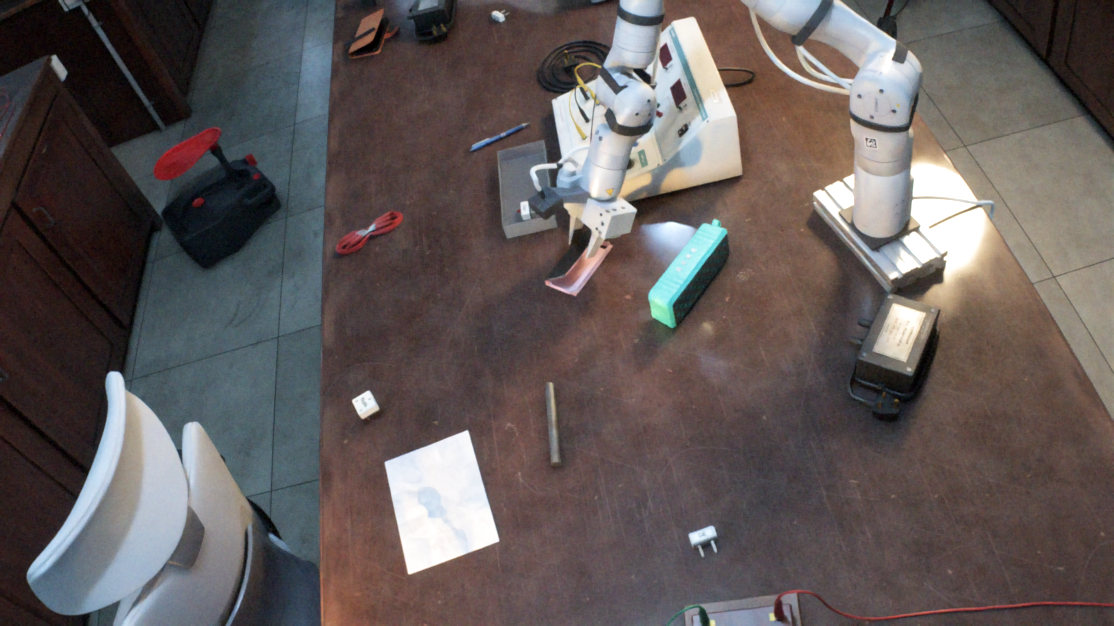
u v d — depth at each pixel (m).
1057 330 1.273
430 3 2.187
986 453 1.185
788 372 1.355
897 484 1.195
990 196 2.579
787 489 1.235
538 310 1.555
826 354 1.358
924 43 3.093
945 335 1.323
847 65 1.771
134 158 3.904
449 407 1.470
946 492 1.167
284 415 2.713
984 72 2.926
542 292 1.579
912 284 1.397
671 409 1.366
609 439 1.360
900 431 1.244
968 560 1.099
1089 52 2.475
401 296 1.657
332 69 2.231
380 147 1.964
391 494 1.390
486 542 1.297
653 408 1.375
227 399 2.813
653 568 1.211
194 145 3.119
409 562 1.306
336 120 2.077
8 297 2.372
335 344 1.622
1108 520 1.071
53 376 2.504
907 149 1.273
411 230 1.765
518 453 1.383
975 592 1.069
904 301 1.300
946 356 1.300
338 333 1.637
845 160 1.604
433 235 1.740
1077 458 1.139
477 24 2.194
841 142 1.635
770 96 1.763
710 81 1.594
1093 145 2.600
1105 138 2.605
